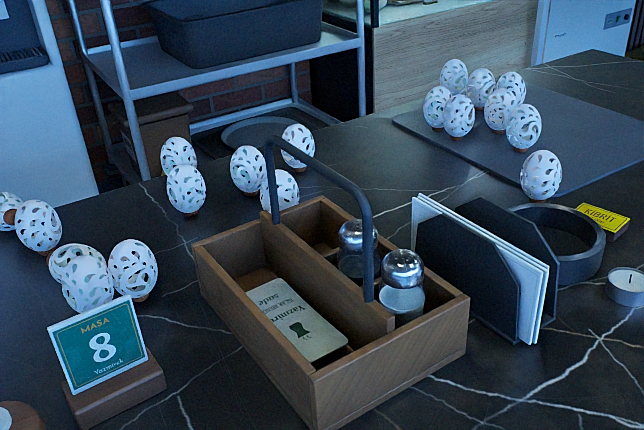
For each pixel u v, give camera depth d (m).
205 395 0.480
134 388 0.466
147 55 1.986
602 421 0.439
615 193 0.711
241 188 0.732
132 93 1.645
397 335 0.440
